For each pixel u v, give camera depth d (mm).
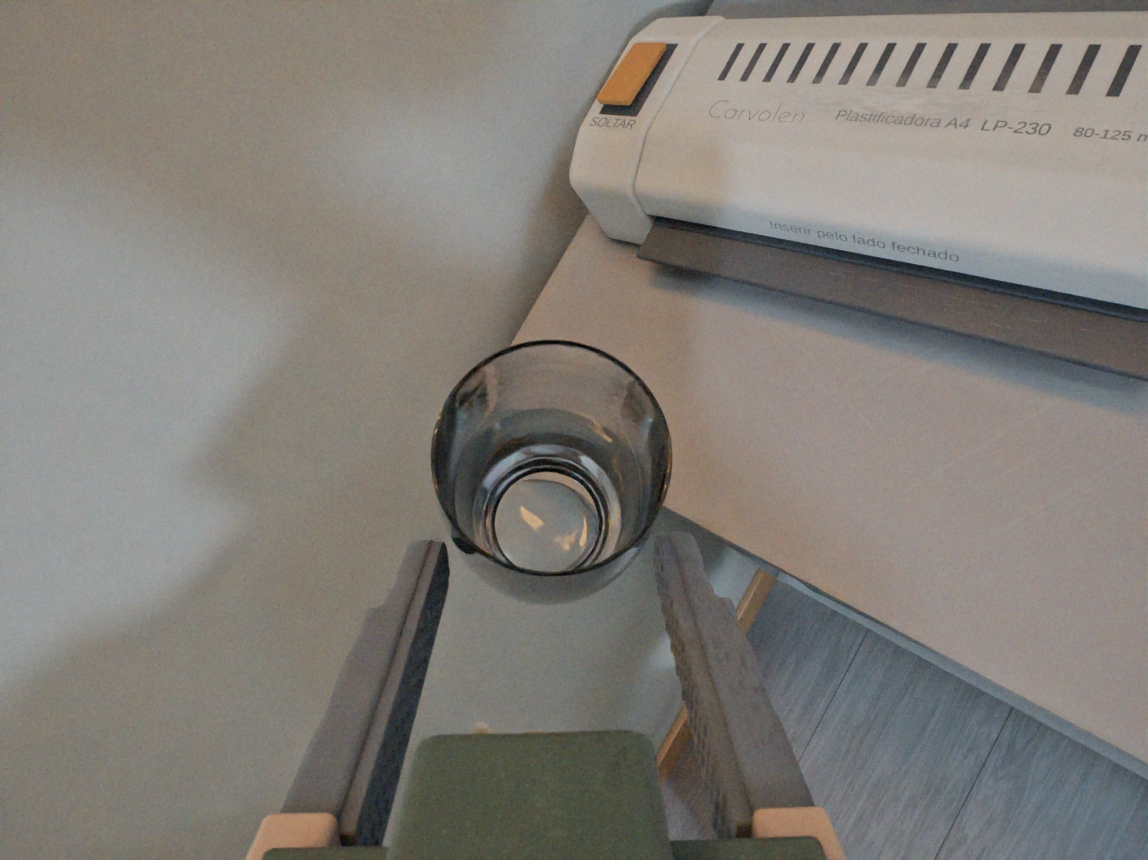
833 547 295
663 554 188
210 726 403
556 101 421
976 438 281
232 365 335
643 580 749
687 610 164
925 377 301
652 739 954
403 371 412
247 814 450
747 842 95
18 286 262
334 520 415
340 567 432
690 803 1004
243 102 296
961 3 359
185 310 310
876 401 308
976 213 252
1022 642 249
